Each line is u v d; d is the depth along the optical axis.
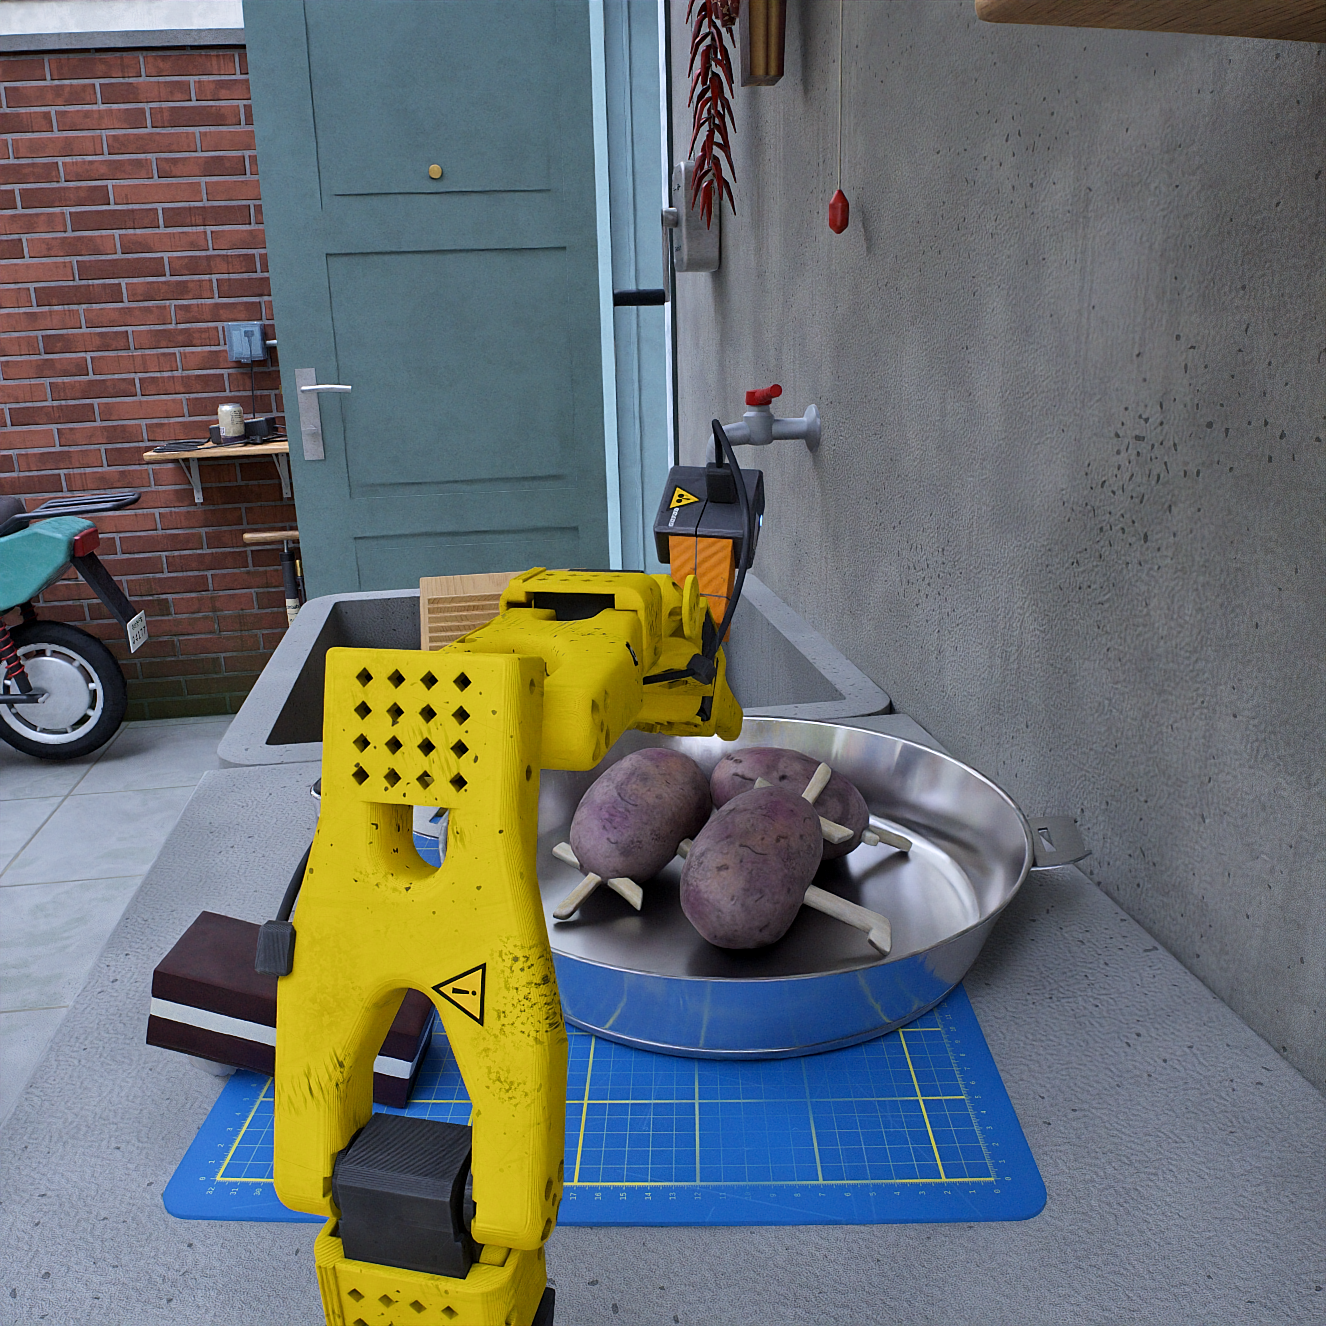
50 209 2.883
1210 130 0.509
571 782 0.732
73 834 2.579
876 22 0.910
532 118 2.571
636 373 2.817
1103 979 0.567
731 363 1.538
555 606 0.385
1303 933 0.490
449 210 2.608
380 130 2.535
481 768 0.249
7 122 2.802
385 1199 0.252
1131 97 0.569
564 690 0.279
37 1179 0.444
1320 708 0.471
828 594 1.173
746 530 0.420
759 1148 0.455
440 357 2.709
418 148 2.558
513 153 2.589
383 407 2.727
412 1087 0.493
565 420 2.799
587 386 2.776
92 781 2.888
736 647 1.449
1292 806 0.493
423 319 2.677
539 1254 0.279
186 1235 0.416
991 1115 0.469
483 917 0.248
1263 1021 0.521
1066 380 0.662
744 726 0.769
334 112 2.511
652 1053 0.517
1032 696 0.737
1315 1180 0.426
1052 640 0.705
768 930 0.566
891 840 0.687
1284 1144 0.446
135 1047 0.530
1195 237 0.529
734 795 0.649
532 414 2.780
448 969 0.250
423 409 2.742
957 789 0.676
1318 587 0.467
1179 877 0.584
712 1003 0.476
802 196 1.154
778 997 0.473
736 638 1.445
